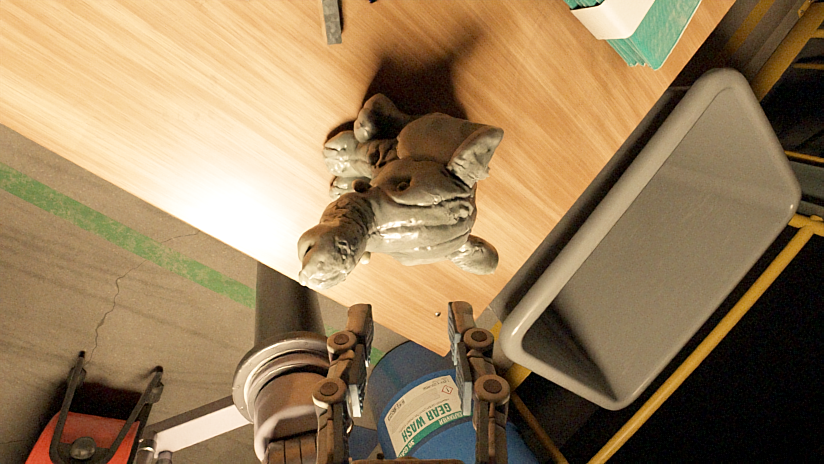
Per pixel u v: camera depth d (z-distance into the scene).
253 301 1.486
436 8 0.469
